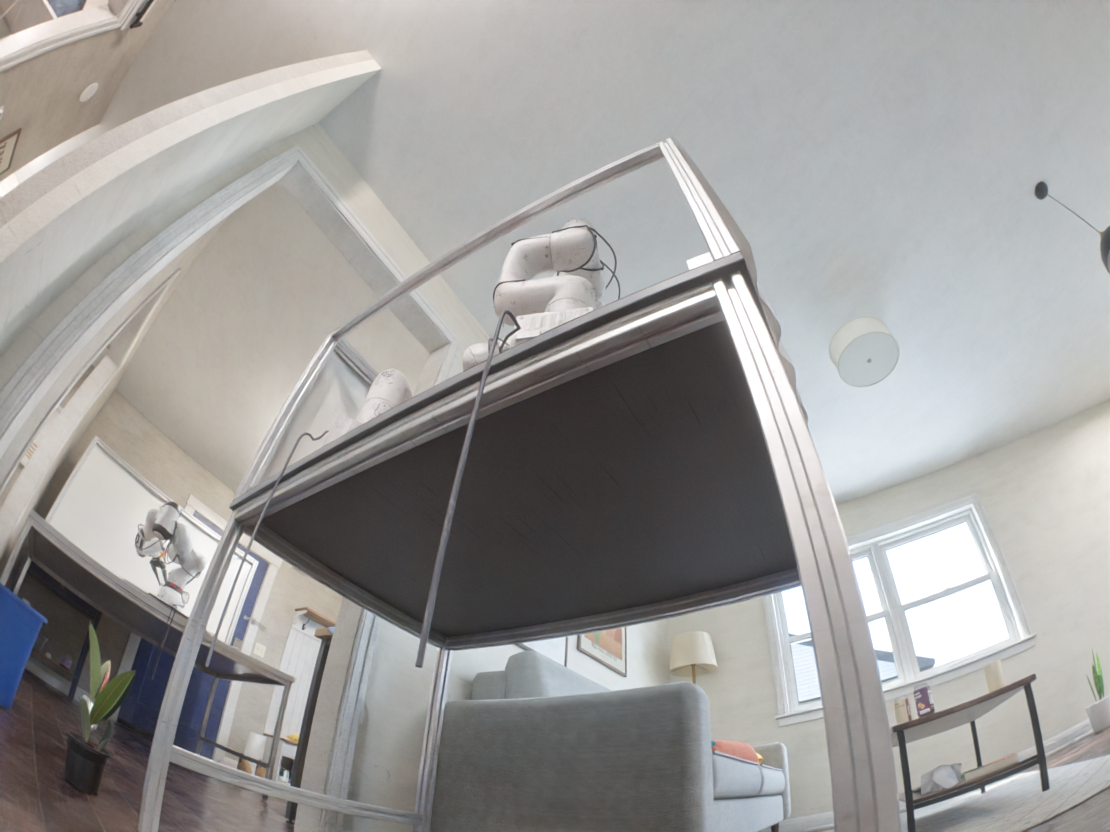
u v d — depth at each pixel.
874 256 2.064
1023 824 0.545
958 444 3.038
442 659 1.227
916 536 3.171
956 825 0.900
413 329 2.148
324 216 1.701
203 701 2.835
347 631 1.293
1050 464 2.652
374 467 0.723
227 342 2.574
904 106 1.458
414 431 0.613
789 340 2.507
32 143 0.833
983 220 1.772
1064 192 1.477
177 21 1.049
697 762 0.968
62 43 0.518
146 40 1.050
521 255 0.893
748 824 1.290
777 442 0.317
